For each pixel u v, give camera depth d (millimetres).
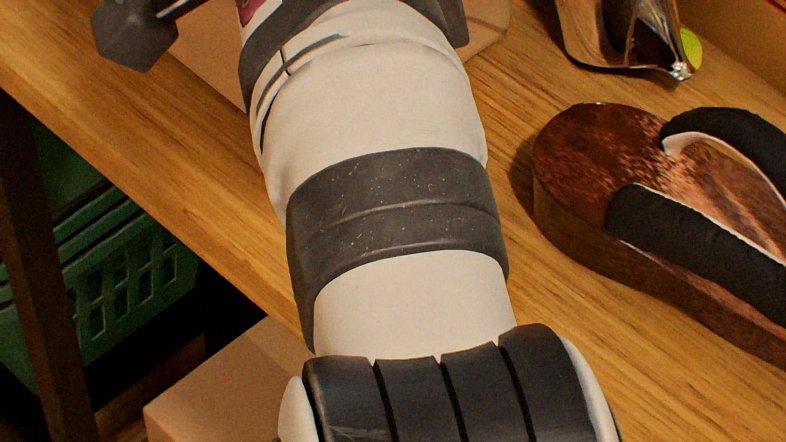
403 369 335
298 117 371
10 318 1381
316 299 361
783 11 831
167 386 1775
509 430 322
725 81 870
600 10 833
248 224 801
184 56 864
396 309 345
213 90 861
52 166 1688
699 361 749
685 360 750
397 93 369
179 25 852
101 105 853
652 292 776
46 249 1125
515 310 768
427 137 366
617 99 860
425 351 340
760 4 842
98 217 1398
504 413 324
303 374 355
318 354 370
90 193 1372
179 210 810
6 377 1586
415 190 357
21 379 1566
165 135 839
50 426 1296
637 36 839
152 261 1546
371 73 371
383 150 363
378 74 370
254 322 1834
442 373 334
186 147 834
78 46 882
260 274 782
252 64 408
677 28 836
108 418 1747
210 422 1261
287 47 391
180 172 823
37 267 1129
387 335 343
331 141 366
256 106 394
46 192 1665
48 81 865
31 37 887
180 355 1803
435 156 363
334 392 329
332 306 354
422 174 359
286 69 386
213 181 819
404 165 360
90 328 1553
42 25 893
